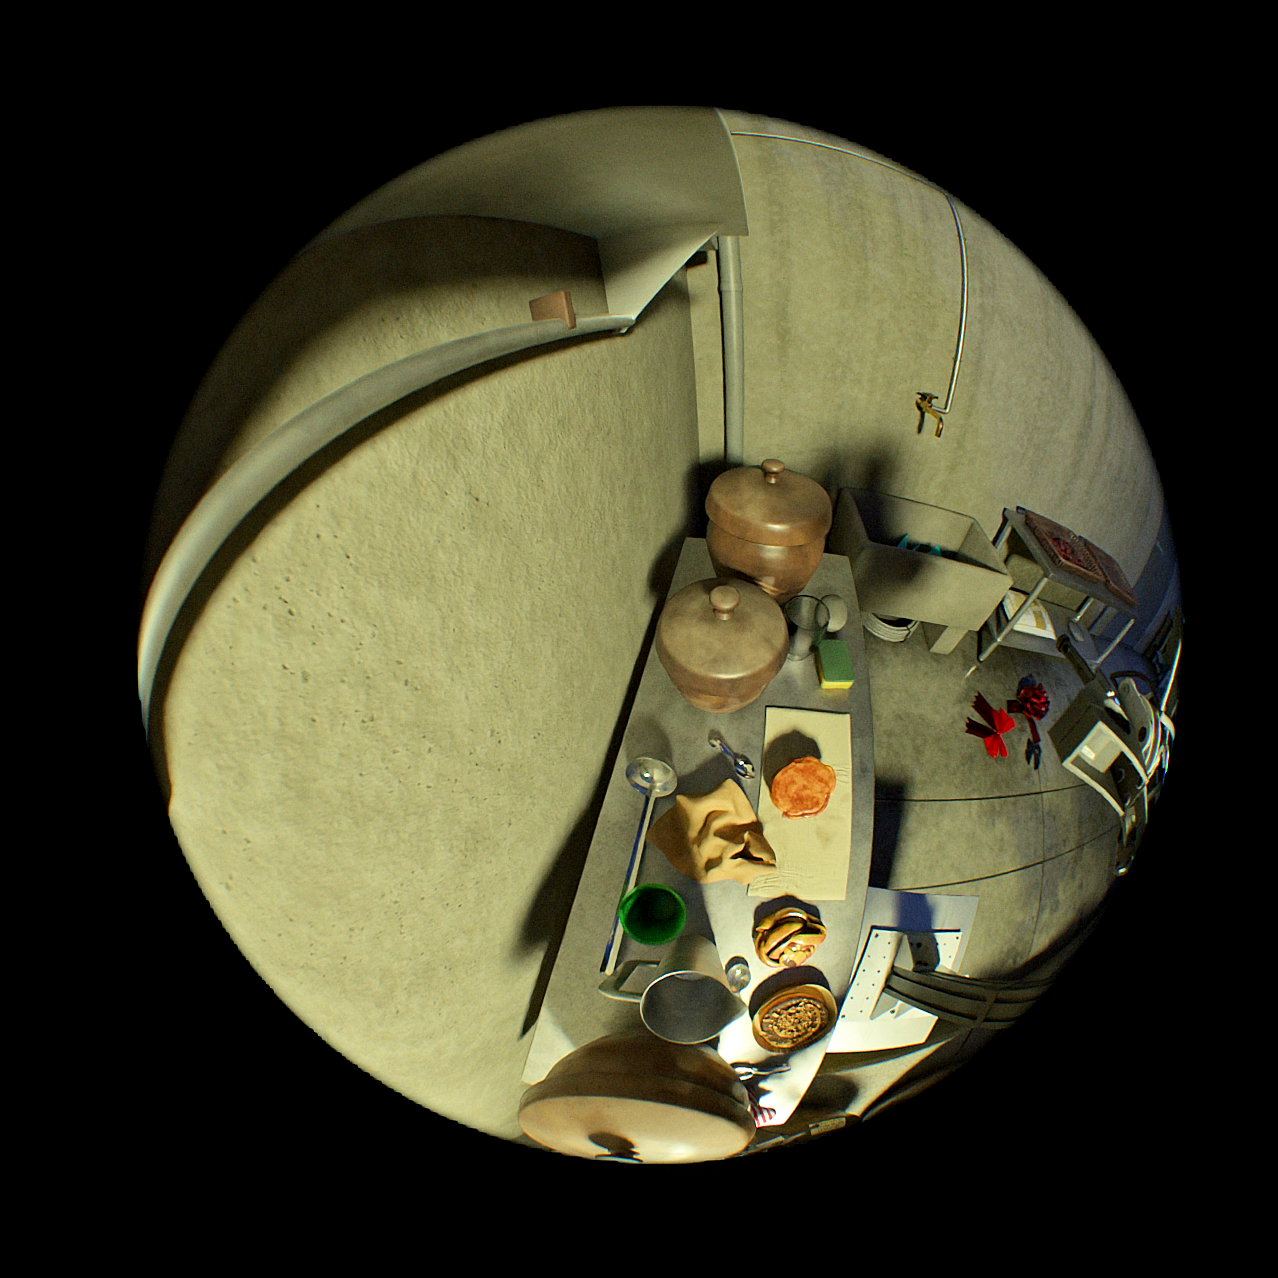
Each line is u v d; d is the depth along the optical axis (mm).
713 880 411
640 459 624
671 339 681
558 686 441
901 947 331
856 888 373
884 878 750
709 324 844
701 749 558
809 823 452
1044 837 584
